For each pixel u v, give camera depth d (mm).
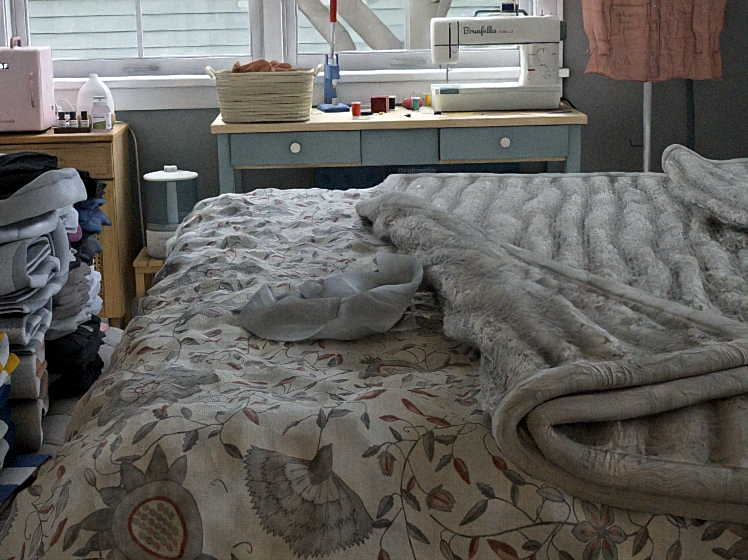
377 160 4544
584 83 5005
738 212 2513
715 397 1569
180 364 1877
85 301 2740
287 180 5041
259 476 1548
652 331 1713
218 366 1876
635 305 1831
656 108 5030
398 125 4495
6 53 4554
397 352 1917
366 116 4638
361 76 4942
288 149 4511
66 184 2255
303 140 4507
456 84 4833
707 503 1507
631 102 5023
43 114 4625
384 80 4947
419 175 3295
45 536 1573
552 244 2491
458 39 4689
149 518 1522
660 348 1654
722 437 1555
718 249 2343
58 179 2250
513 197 2991
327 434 1572
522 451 1523
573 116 4506
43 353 2517
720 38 4989
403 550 1516
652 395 1549
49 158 2731
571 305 1728
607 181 3181
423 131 4531
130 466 1560
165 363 1891
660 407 1547
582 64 4992
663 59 4657
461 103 4700
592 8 4625
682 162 2991
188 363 1883
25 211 2227
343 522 1518
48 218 2310
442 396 1685
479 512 1513
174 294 2388
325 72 4878
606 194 2996
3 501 2048
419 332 1999
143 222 5055
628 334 1705
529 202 2934
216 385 1784
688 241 2511
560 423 1527
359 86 4967
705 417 1577
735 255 2364
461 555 1520
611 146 5051
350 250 2634
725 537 1526
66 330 2605
